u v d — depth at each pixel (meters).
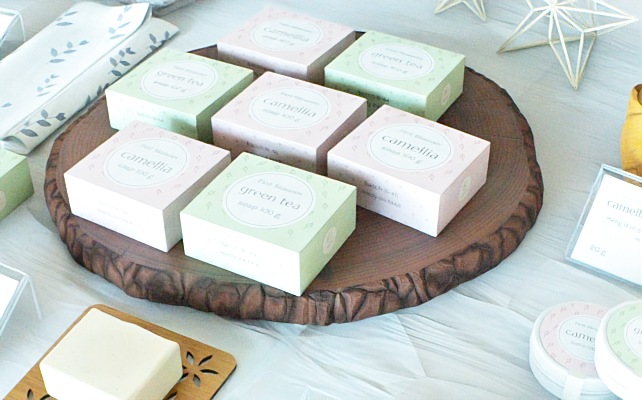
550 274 0.645
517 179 0.674
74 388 0.552
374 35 0.747
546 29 0.880
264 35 0.749
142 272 0.615
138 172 0.628
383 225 0.640
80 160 0.698
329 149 0.660
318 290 0.600
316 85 0.695
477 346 0.602
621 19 0.902
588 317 0.584
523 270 0.648
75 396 0.558
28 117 0.759
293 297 0.598
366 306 0.604
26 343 0.611
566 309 0.588
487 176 0.676
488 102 0.742
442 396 0.576
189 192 0.619
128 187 0.617
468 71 0.774
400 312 0.622
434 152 0.637
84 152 0.704
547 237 0.671
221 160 0.636
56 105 0.769
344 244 0.628
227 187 0.614
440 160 0.631
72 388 0.553
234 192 0.610
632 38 0.875
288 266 0.582
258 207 0.600
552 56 0.844
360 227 0.639
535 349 0.571
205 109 0.679
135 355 0.558
